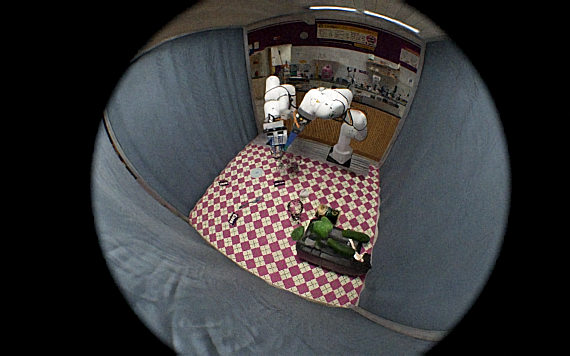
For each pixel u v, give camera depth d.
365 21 1.033
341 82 2.791
